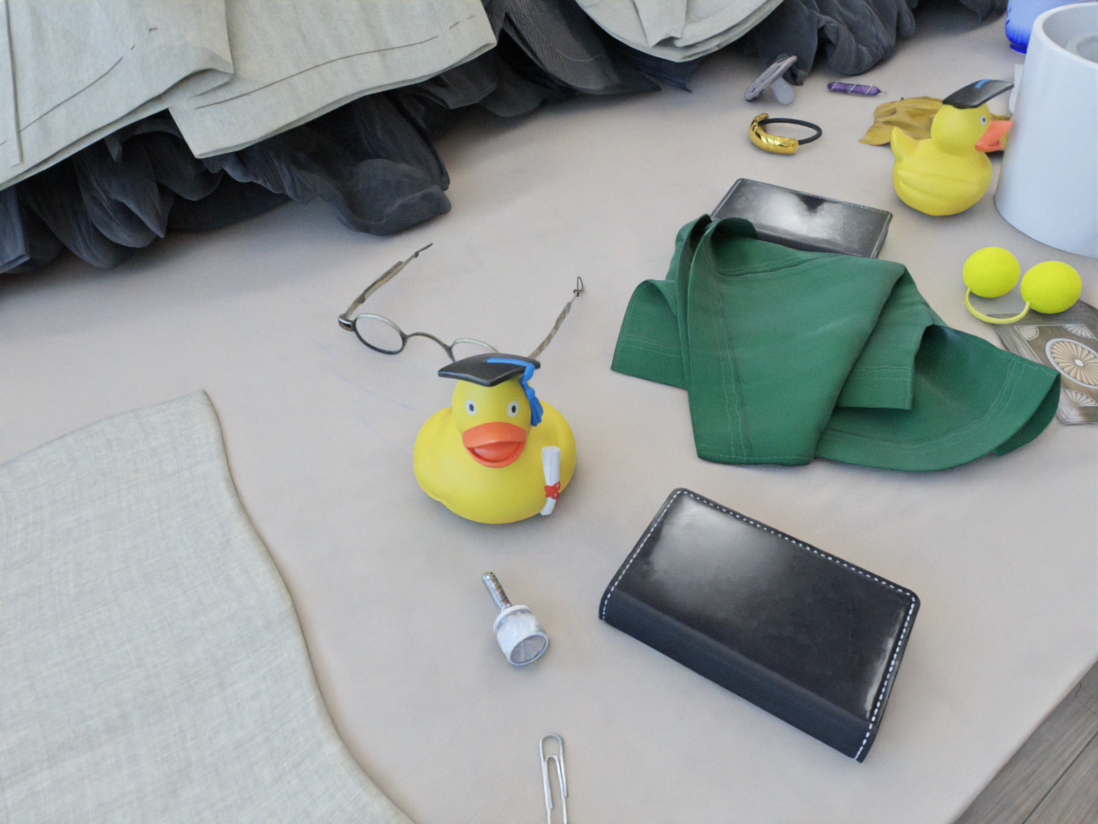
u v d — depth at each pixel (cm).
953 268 49.9
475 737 28.5
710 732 28.6
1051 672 30.1
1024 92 49.8
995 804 104.2
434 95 57.0
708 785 27.2
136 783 27.4
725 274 47.3
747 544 32.4
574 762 27.8
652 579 31.2
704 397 40.4
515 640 29.5
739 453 37.8
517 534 35.1
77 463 38.3
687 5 65.6
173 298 48.5
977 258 46.3
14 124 42.6
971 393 40.5
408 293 48.6
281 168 49.2
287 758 27.9
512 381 31.7
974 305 47.0
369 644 31.3
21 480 37.6
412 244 52.7
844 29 70.3
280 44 47.2
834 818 26.4
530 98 66.1
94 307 47.9
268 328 46.2
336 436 39.7
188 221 53.9
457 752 28.1
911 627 29.6
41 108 42.9
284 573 33.8
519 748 28.2
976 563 33.7
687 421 40.2
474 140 64.0
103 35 43.1
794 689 27.9
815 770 27.5
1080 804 104.1
